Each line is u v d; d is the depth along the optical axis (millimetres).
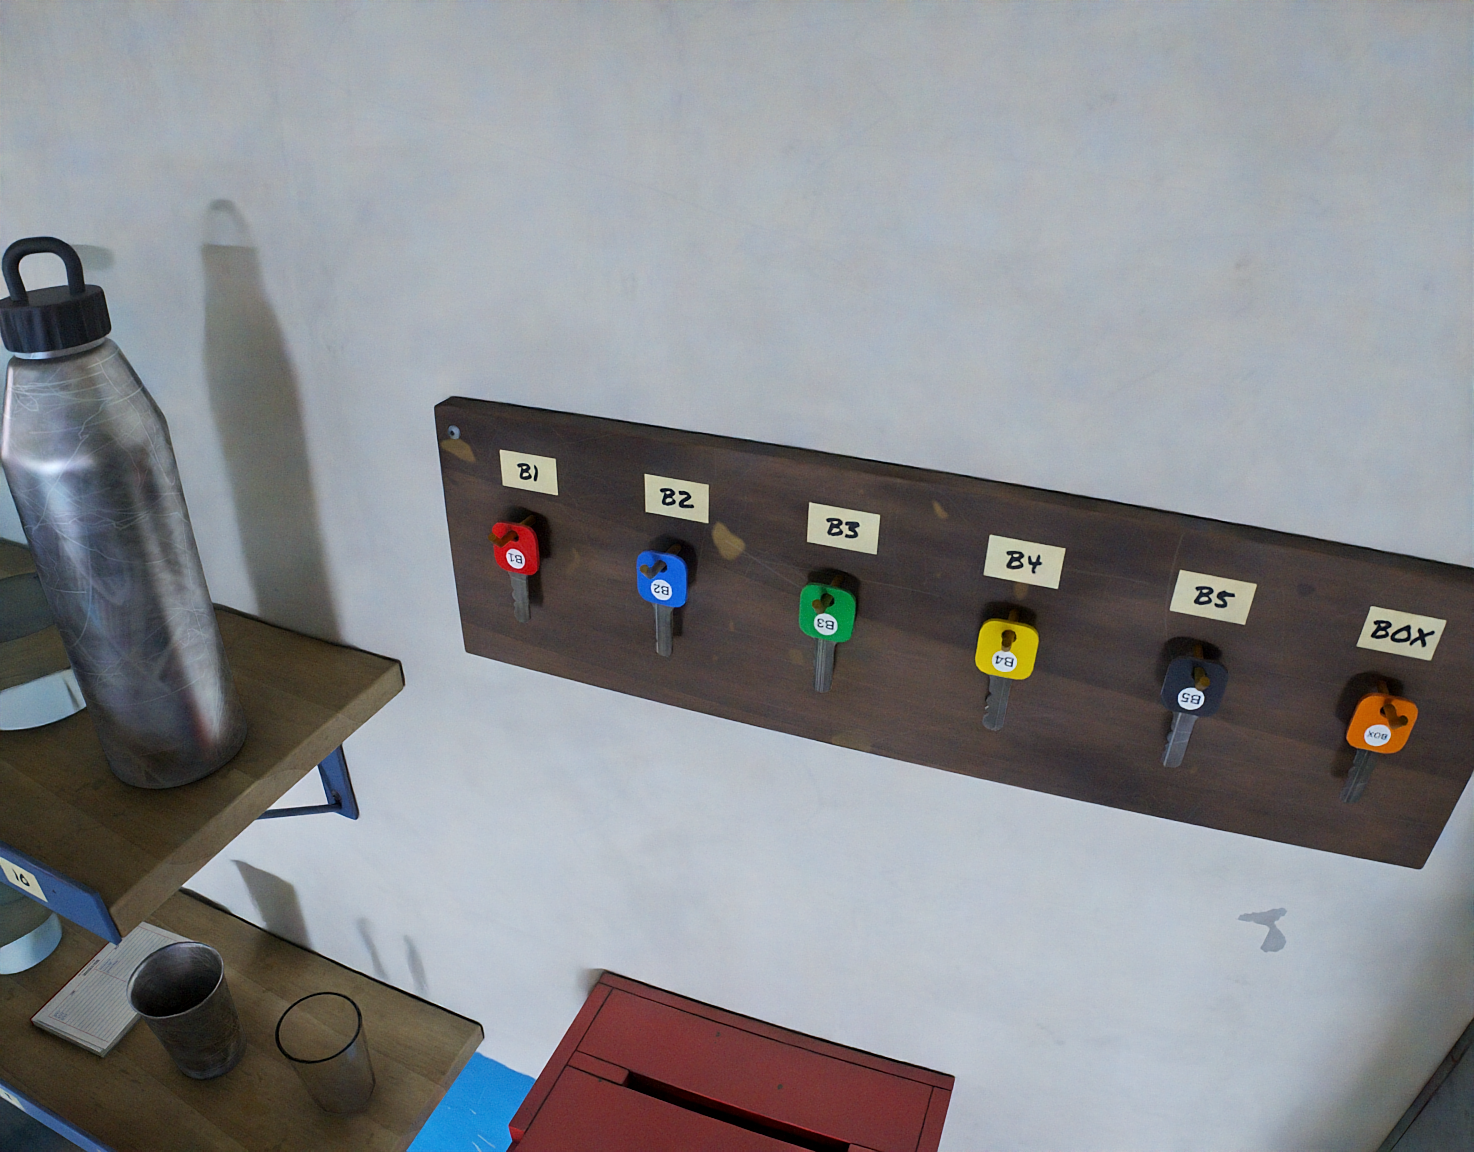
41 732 473
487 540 472
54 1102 617
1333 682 363
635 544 444
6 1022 670
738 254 383
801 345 392
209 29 412
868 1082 562
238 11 403
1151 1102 526
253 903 773
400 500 502
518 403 450
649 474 425
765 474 406
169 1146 601
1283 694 373
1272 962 453
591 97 372
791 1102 548
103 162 469
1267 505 358
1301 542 352
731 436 421
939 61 326
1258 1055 484
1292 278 320
